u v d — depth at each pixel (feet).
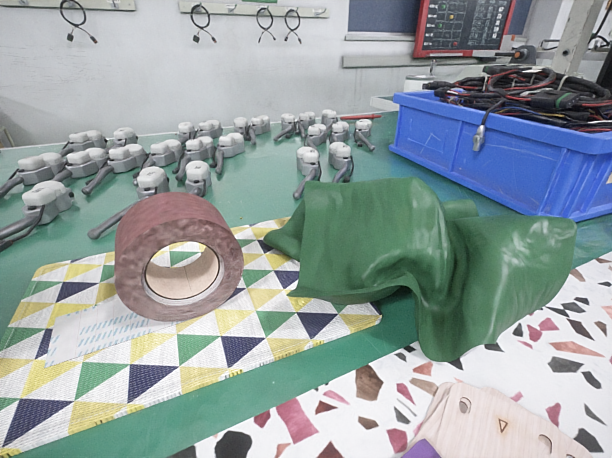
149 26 7.083
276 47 8.440
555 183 1.128
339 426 0.562
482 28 10.708
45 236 1.125
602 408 0.590
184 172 1.617
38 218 1.146
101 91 7.243
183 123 2.216
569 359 0.682
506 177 1.303
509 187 1.298
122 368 0.653
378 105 4.010
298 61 8.857
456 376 0.647
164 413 0.586
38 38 6.404
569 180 1.090
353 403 0.598
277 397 0.613
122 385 0.620
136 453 0.529
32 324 0.755
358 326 0.751
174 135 2.370
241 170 1.715
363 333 0.749
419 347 0.708
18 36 6.269
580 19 2.112
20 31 6.250
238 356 0.678
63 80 6.868
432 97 1.917
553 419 0.573
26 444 0.529
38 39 6.411
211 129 2.255
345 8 8.754
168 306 0.722
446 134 1.558
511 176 1.281
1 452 0.518
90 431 0.559
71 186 1.519
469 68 3.184
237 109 8.734
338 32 8.972
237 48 8.047
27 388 0.615
